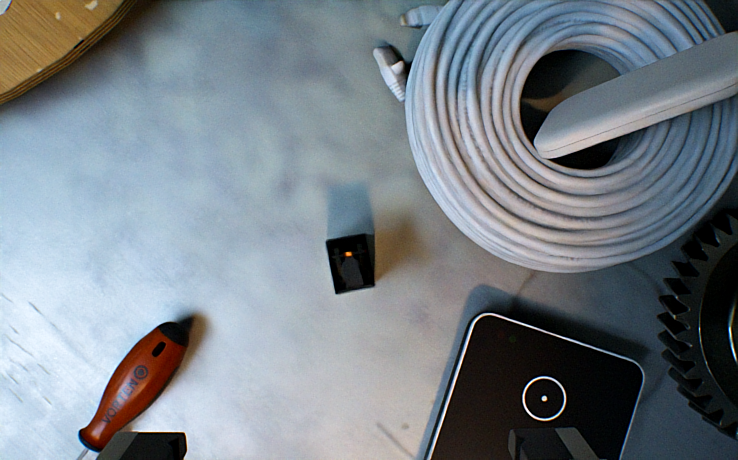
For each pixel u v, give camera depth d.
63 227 0.371
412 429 0.369
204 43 0.379
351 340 0.371
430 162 0.328
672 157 0.324
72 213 0.372
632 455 0.371
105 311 0.369
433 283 0.374
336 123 0.378
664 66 0.306
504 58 0.326
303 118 0.378
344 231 0.375
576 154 0.380
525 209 0.321
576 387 0.352
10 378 0.366
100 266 0.371
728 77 0.262
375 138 0.378
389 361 0.371
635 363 0.354
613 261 0.325
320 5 0.382
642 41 0.331
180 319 0.370
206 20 0.380
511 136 0.327
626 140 0.369
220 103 0.378
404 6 0.383
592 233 0.321
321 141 0.377
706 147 0.326
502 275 0.375
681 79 0.280
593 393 0.352
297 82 0.379
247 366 0.369
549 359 0.353
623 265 0.377
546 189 0.322
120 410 0.343
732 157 0.326
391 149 0.378
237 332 0.370
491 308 0.374
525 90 0.382
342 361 0.370
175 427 0.366
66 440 0.365
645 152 0.326
